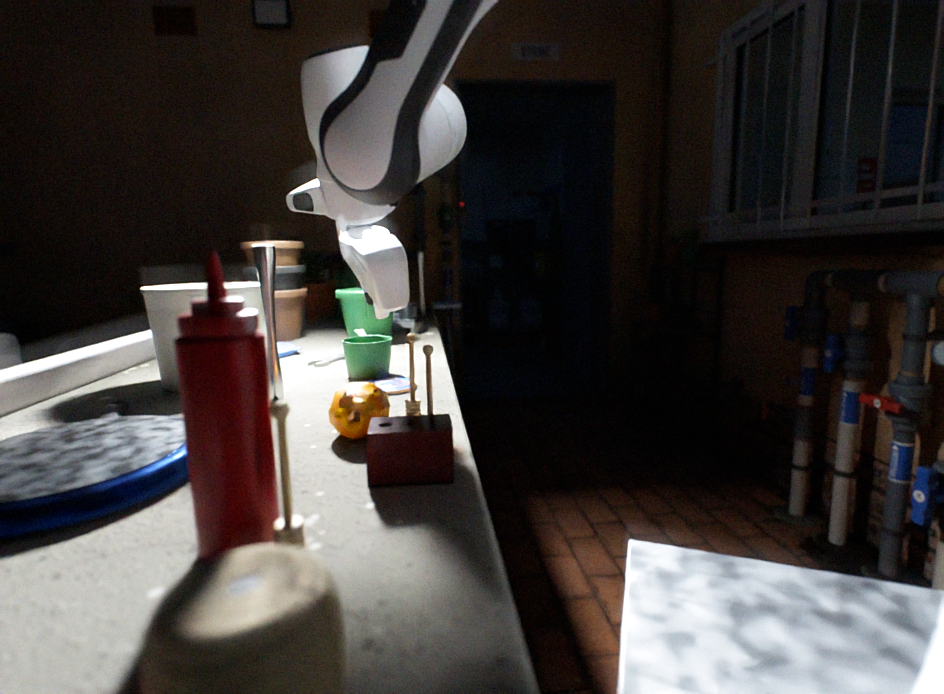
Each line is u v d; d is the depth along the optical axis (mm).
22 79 2768
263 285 686
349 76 502
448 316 2994
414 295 3155
